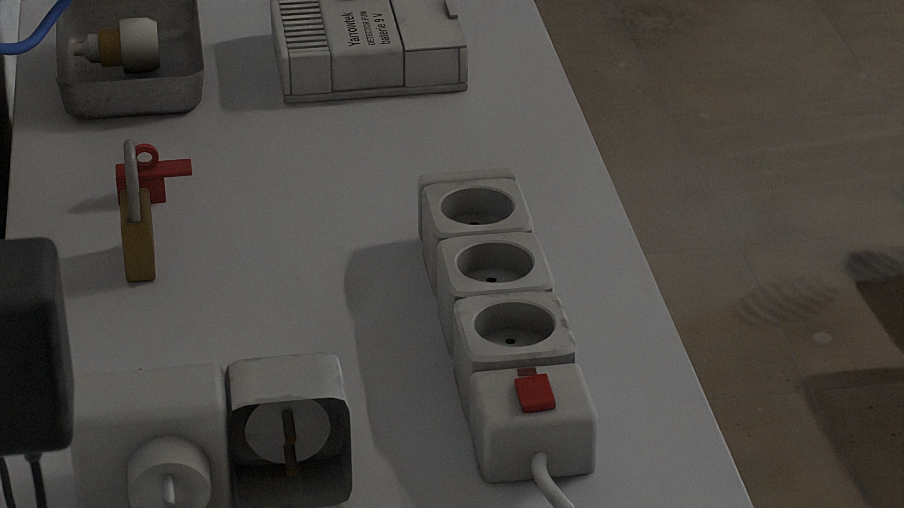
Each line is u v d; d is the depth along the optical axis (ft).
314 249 3.650
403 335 3.420
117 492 2.964
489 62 4.274
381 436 3.184
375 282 3.558
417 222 3.728
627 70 10.384
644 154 9.649
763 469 7.622
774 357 8.236
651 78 10.315
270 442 3.041
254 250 3.647
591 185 3.841
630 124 9.899
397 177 3.867
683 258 8.869
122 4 4.327
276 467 3.119
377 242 3.670
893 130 9.844
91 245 3.662
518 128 4.030
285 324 3.448
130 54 4.137
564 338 3.176
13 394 2.042
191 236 3.688
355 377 3.318
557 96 4.145
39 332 2.007
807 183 9.417
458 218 3.589
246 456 3.118
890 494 7.497
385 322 3.453
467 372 3.165
